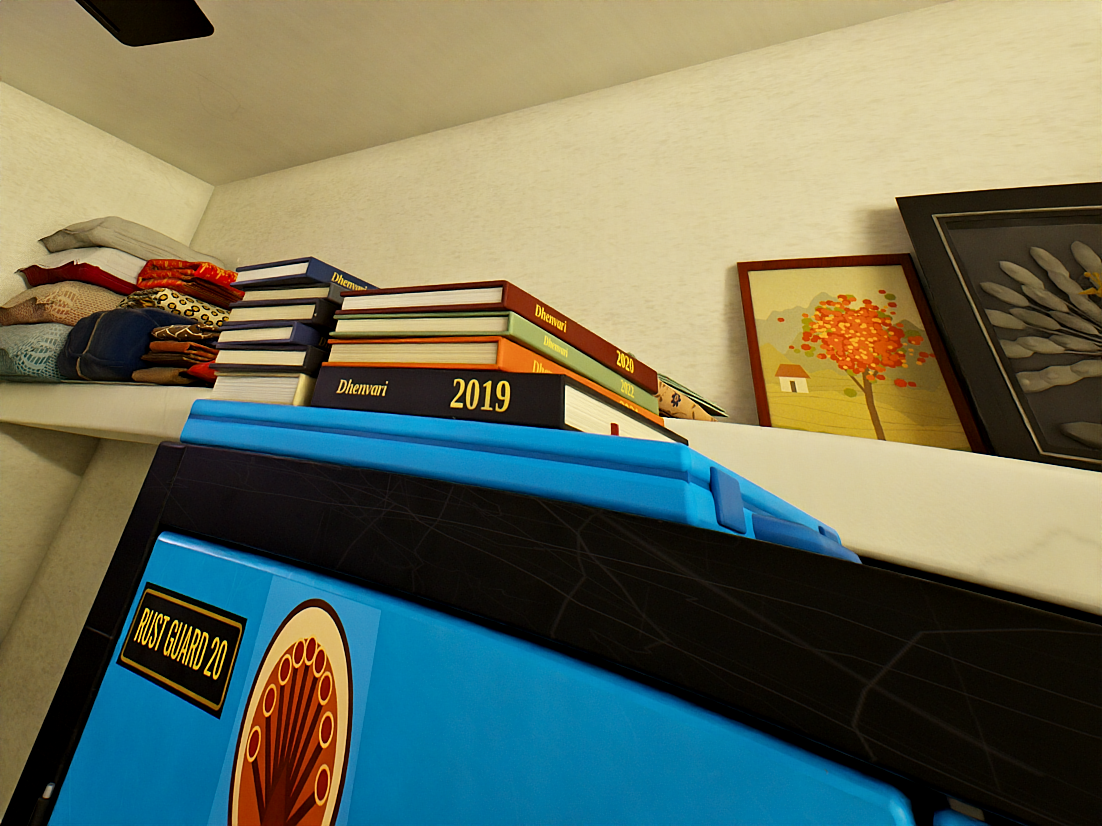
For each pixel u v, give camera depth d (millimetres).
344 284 508
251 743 289
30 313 1376
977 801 172
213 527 371
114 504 1405
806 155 923
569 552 252
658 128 1113
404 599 288
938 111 853
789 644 204
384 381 390
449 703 251
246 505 365
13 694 1267
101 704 351
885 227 808
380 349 414
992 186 770
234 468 387
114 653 365
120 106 1666
